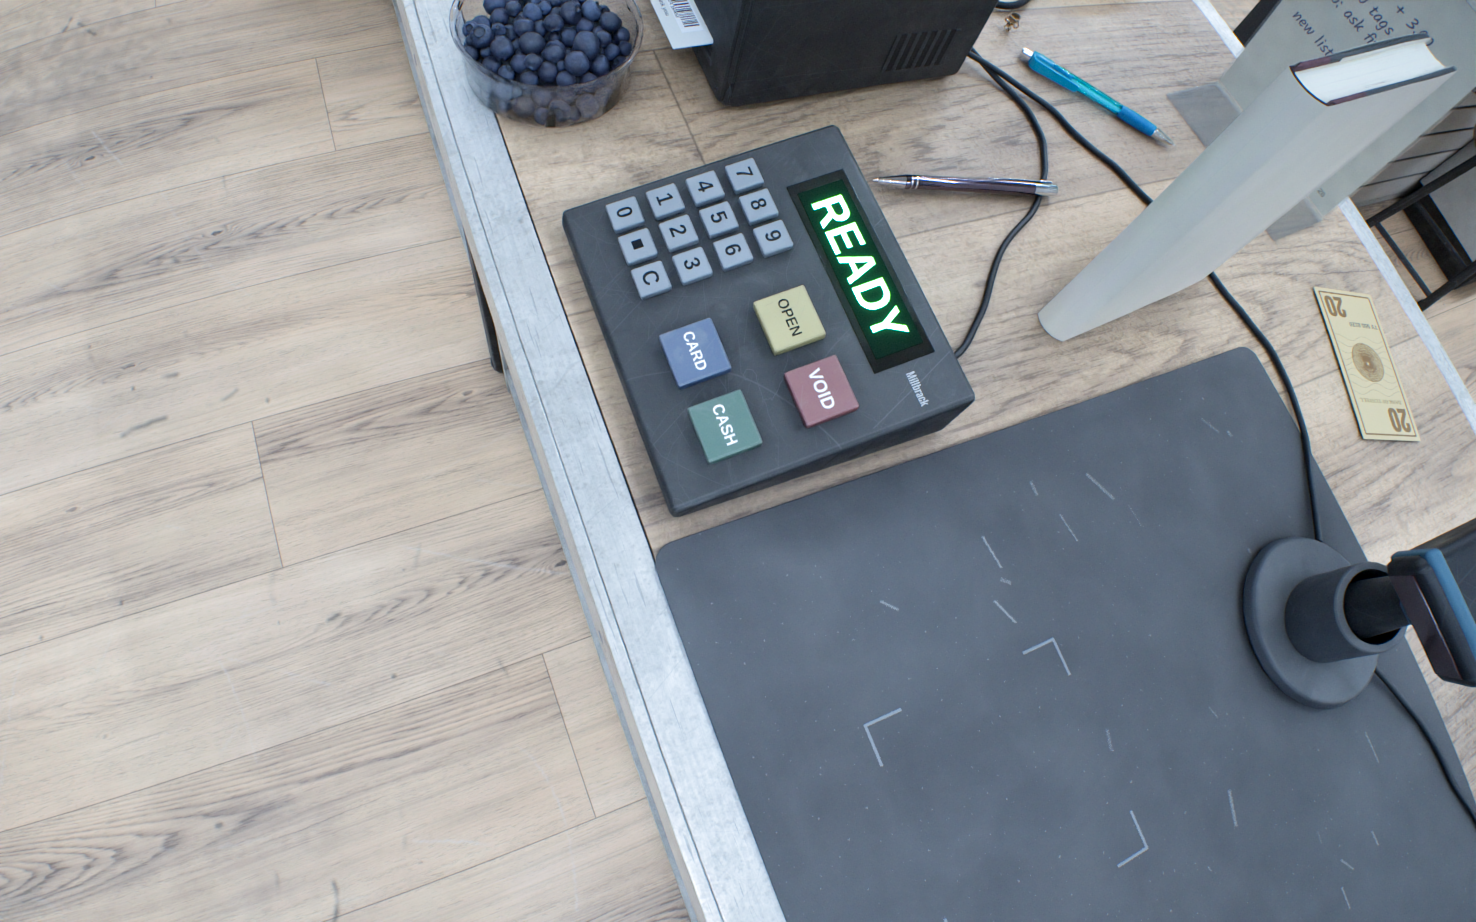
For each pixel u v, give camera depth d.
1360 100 0.316
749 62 0.474
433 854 1.029
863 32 0.485
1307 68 0.314
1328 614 0.414
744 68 0.477
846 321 0.426
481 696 1.113
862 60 0.510
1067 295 0.474
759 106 0.521
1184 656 0.438
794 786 0.373
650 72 0.513
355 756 1.051
